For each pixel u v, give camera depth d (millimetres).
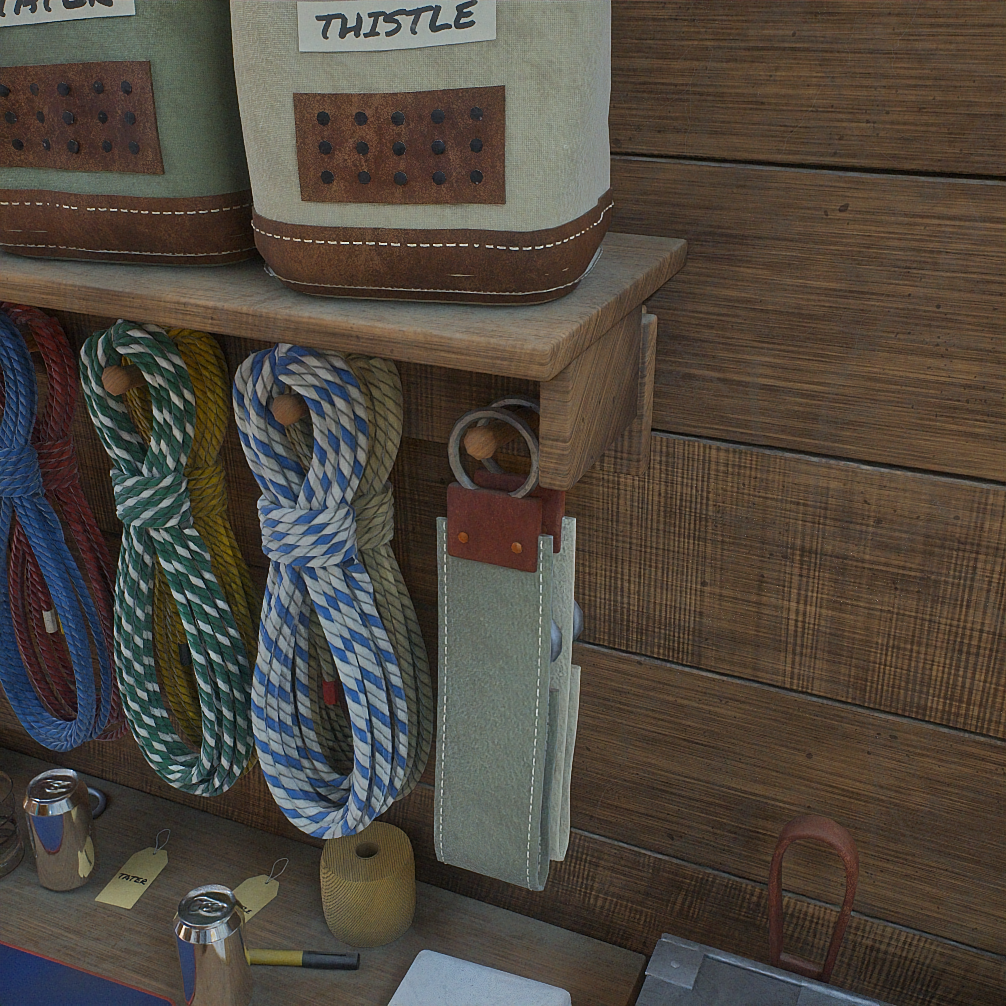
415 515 1148
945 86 816
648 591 1075
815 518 980
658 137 907
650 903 1225
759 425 969
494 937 1274
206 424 1035
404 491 1142
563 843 1072
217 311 779
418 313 754
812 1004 975
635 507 1045
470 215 727
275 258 767
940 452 919
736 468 991
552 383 756
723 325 948
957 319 875
